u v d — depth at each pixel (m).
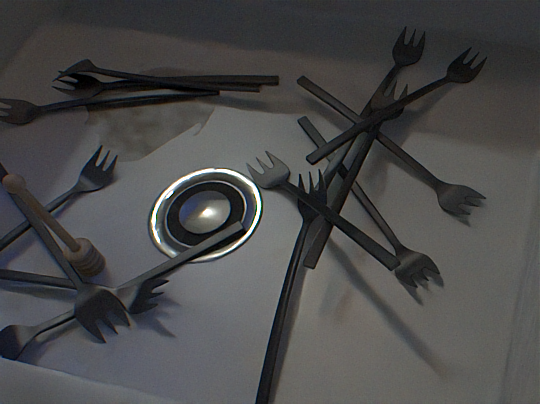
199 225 0.479
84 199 0.496
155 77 0.548
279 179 0.502
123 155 0.519
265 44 0.587
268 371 0.411
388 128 0.532
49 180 0.507
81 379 0.099
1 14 0.557
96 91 0.555
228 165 0.513
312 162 0.472
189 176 0.505
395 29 0.597
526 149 0.519
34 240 0.477
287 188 0.478
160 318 0.442
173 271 0.462
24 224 0.471
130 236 0.478
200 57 0.579
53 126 0.537
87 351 0.430
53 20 0.608
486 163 0.512
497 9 0.566
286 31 0.596
